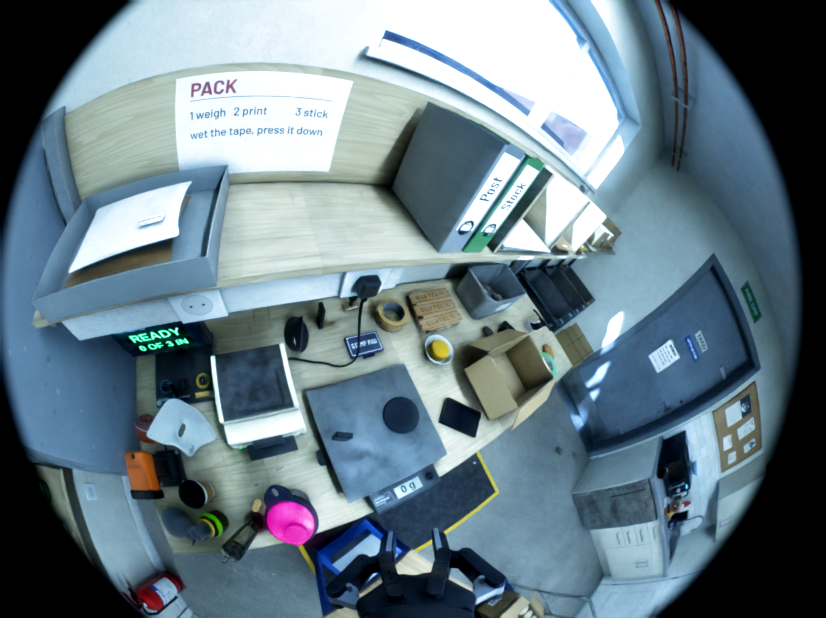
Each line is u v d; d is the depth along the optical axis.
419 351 0.802
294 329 0.633
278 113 0.283
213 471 0.366
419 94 0.348
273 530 0.228
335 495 0.453
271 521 0.237
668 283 1.116
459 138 0.321
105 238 0.136
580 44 0.324
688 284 0.938
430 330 0.837
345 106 0.324
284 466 0.453
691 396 0.925
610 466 1.360
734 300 0.522
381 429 0.561
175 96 0.156
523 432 1.732
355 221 0.394
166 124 0.182
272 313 0.686
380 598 0.077
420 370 0.759
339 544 0.785
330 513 0.418
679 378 1.076
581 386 2.052
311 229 0.345
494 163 0.286
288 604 0.474
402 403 0.616
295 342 0.628
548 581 0.799
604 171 0.899
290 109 0.287
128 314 0.203
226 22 0.113
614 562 0.692
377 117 0.366
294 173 0.396
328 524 0.398
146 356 0.425
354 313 0.800
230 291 0.293
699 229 0.769
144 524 0.370
